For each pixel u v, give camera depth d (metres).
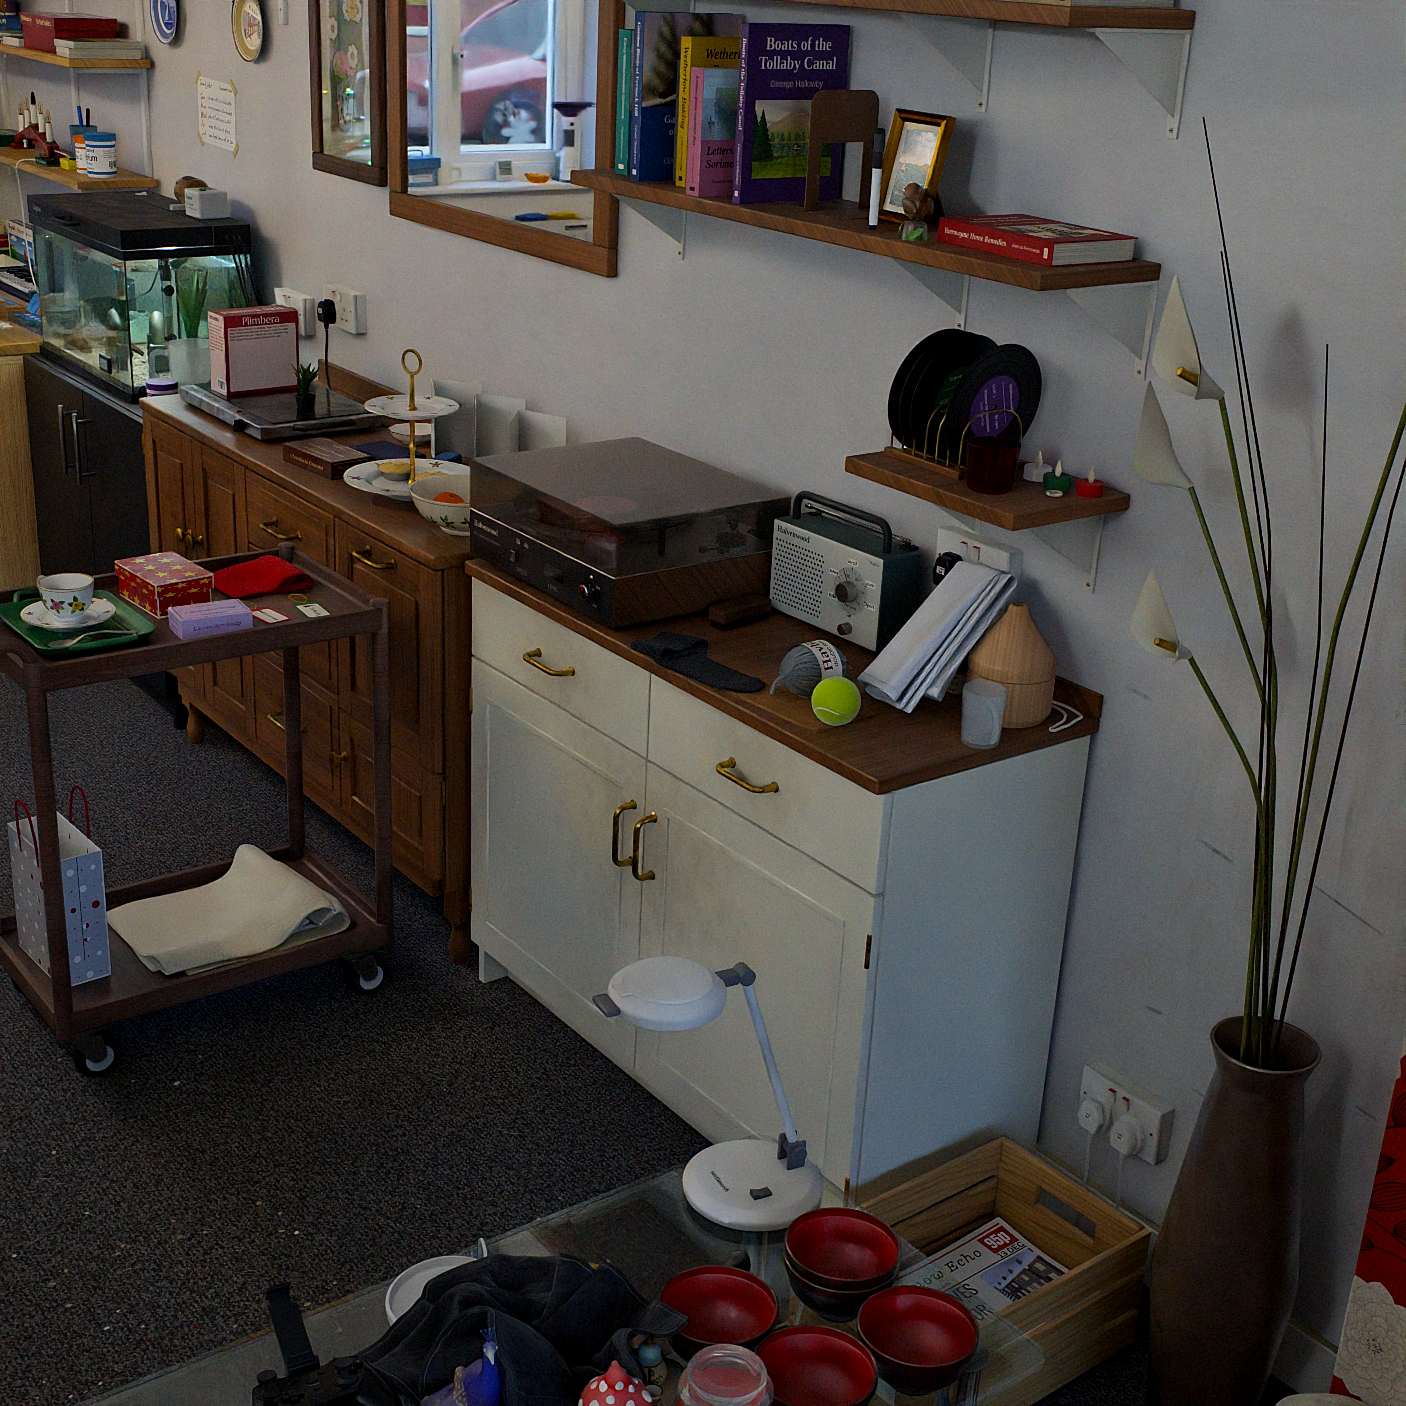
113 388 4.454
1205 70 2.317
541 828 3.158
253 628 3.018
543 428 3.533
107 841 3.927
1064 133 2.511
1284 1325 2.416
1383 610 2.259
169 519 4.114
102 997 3.127
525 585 3.066
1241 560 2.411
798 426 3.060
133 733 4.446
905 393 2.576
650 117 2.920
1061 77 2.497
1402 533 2.220
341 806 3.676
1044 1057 2.837
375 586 3.380
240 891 3.442
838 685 2.537
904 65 2.721
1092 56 2.450
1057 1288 2.461
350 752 3.593
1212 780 2.515
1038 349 2.618
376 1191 2.891
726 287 3.141
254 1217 2.819
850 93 2.685
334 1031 3.300
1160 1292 2.437
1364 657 2.293
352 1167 2.944
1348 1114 2.440
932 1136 2.733
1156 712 2.571
